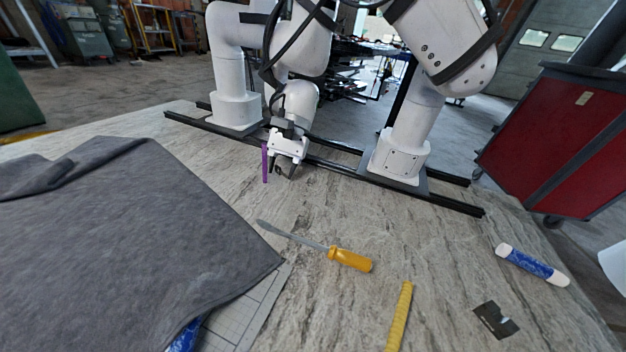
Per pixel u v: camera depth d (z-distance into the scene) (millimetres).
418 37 273
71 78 2715
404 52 4324
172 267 284
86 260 276
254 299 270
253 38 461
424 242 390
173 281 270
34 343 207
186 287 257
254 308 261
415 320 279
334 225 393
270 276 296
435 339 264
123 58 3885
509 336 260
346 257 315
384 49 3028
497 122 3935
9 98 1549
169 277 273
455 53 275
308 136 649
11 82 1531
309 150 611
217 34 479
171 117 640
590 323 309
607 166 1181
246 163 514
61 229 305
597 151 1133
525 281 352
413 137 451
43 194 350
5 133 1607
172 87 2978
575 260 1370
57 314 227
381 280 317
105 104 2246
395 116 2496
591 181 1249
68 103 2146
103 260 279
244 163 513
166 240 314
